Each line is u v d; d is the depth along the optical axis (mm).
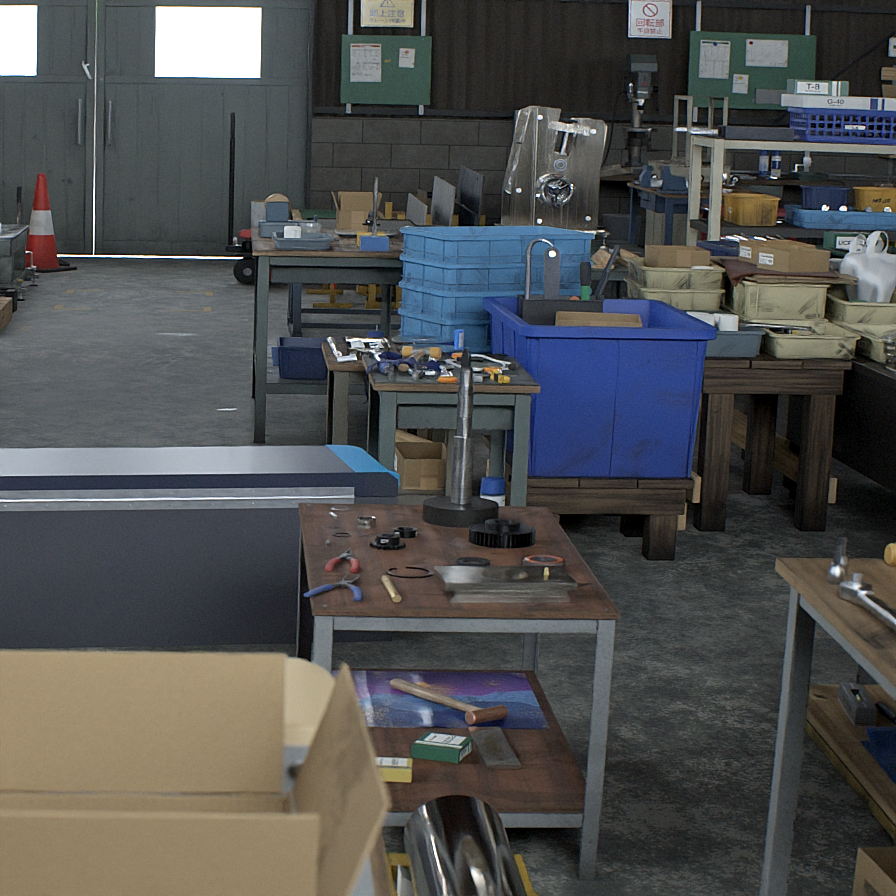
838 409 7073
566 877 3969
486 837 3428
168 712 1719
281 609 5587
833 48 15925
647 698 5125
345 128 16056
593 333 6399
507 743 4273
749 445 7604
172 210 16428
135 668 1717
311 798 1623
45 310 12979
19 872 1365
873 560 3200
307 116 16083
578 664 5423
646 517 6600
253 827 1351
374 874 1937
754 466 7591
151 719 1719
